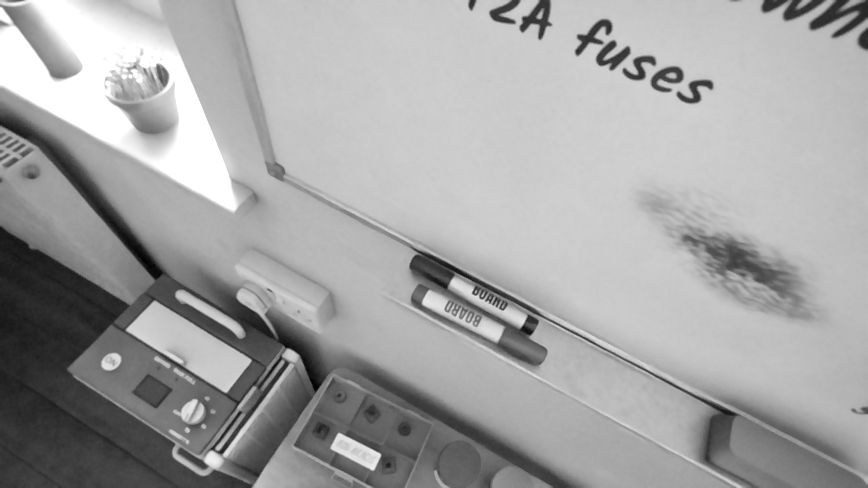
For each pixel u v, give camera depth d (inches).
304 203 20.80
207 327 34.56
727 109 8.62
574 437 26.45
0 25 26.02
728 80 8.24
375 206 17.18
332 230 21.47
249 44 13.75
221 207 21.85
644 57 8.63
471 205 14.44
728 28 7.66
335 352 37.89
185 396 31.93
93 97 24.16
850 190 8.66
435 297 16.34
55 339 52.51
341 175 16.71
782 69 7.73
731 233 10.61
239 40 13.60
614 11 8.30
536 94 10.37
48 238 40.78
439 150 13.27
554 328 16.98
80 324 53.68
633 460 24.82
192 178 22.28
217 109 18.35
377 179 15.82
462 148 12.77
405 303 16.42
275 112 15.74
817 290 10.65
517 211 13.62
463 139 12.49
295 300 27.12
